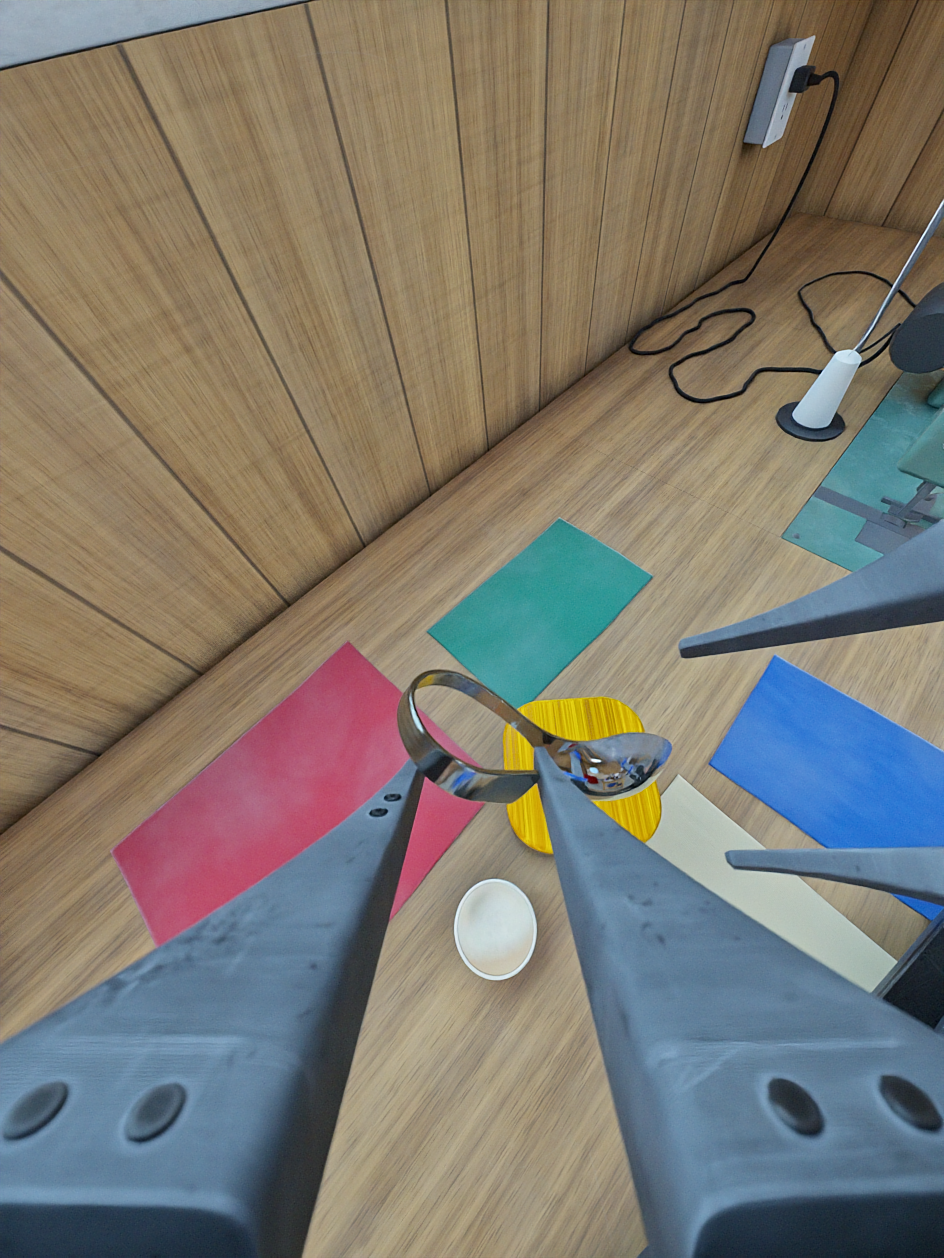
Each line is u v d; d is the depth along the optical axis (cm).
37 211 26.8
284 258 37.9
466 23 37.8
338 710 50.0
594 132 54.3
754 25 64.5
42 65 24.0
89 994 5.2
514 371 68.5
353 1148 31.8
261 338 40.0
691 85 61.9
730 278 96.0
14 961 39.6
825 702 45.8
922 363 62.6
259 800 45.4
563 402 77.1
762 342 81.9
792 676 47.6
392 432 57.4
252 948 5.9
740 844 39.8
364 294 44.7
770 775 42.6
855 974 34.4
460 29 37.8
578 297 69.9
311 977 5.5
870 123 96.2
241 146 31.9
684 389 76.2
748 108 75.0
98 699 47.7
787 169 98.7
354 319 45.4
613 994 5.7
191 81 28.4
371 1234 29.5
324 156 35.9
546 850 27.3
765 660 49.0
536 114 47.4
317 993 5.3
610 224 65.8
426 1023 35.2
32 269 27.9
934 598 11.9
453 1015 35.3
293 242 37.7
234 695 52.2
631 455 68.4
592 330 77.8
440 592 57.6
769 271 96.4
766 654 49.3
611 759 15.0
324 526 57.8
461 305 54.2
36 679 41.9
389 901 8.6
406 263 46.1
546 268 61.3
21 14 23.2
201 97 29.1
